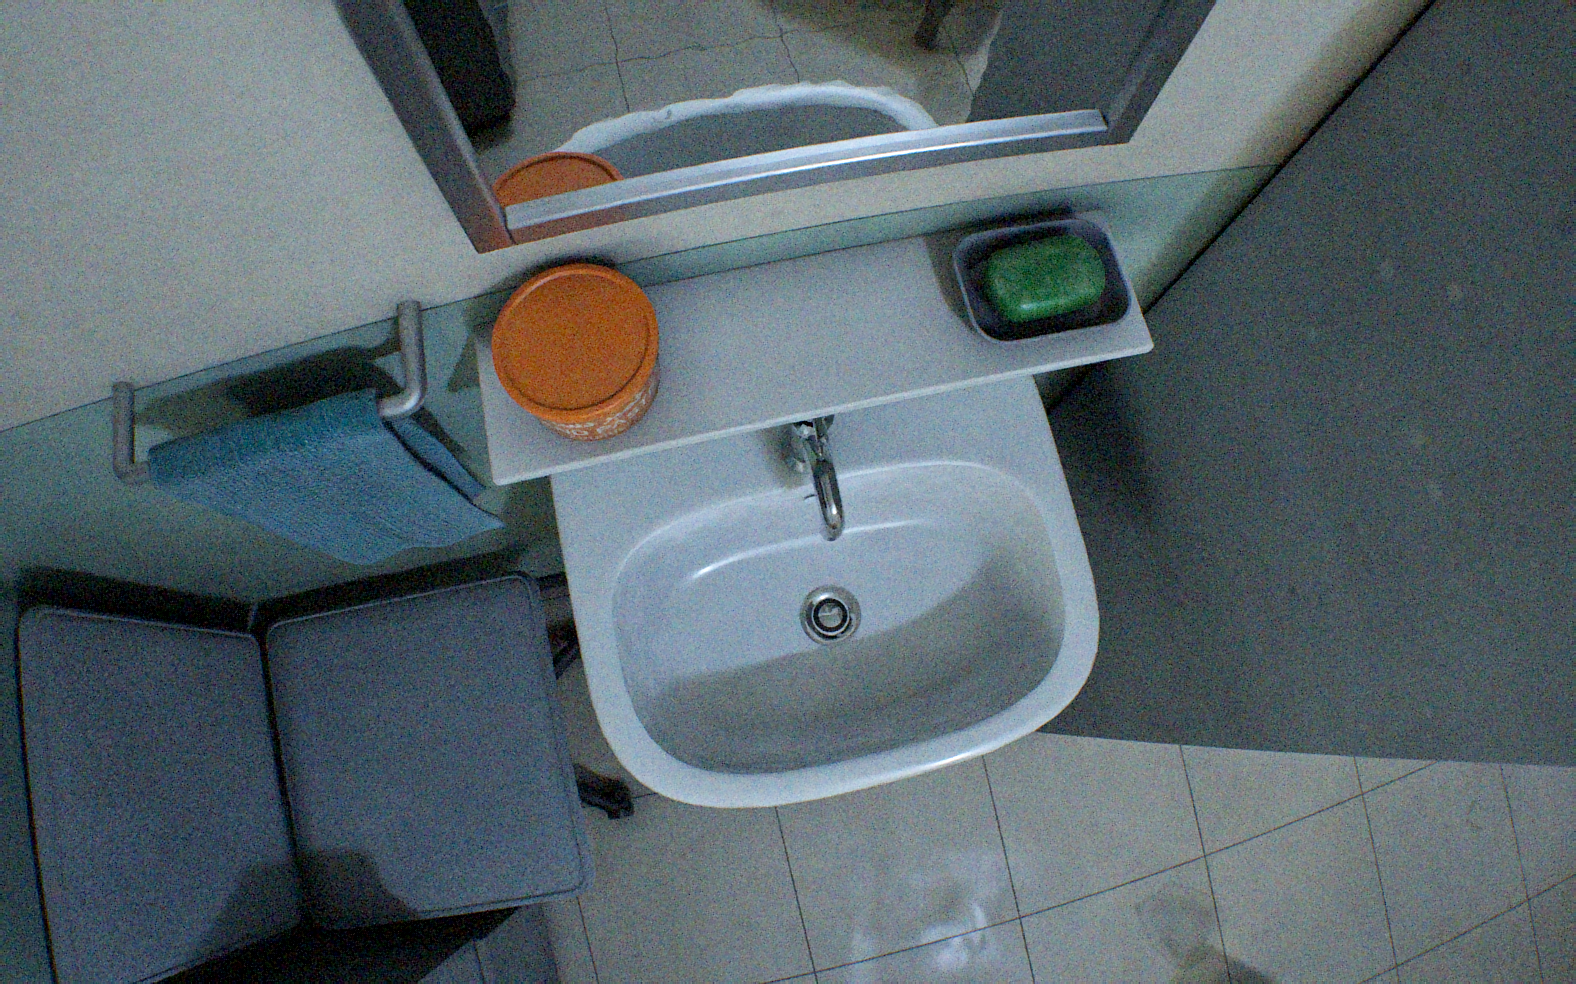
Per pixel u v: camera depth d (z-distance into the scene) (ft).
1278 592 2.426
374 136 1.282
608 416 1.783
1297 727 2.419
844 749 2.823
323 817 3.676
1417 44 1.446
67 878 2.323
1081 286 1.916
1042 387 3.623
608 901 5.057
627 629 2.857
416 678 3.833
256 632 4.904
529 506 3.622
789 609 3.175
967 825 5.222
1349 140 1.724
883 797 5.252
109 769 2.630
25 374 1.585
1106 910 5.106
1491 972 4.987
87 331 1.522
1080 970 5.015
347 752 3.753
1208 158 1.946
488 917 4.229
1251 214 2.167
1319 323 2.003
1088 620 2.735
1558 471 1.365
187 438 1.701
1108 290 2.021
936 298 2.036
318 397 2.130
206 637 3.419
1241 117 1.777
